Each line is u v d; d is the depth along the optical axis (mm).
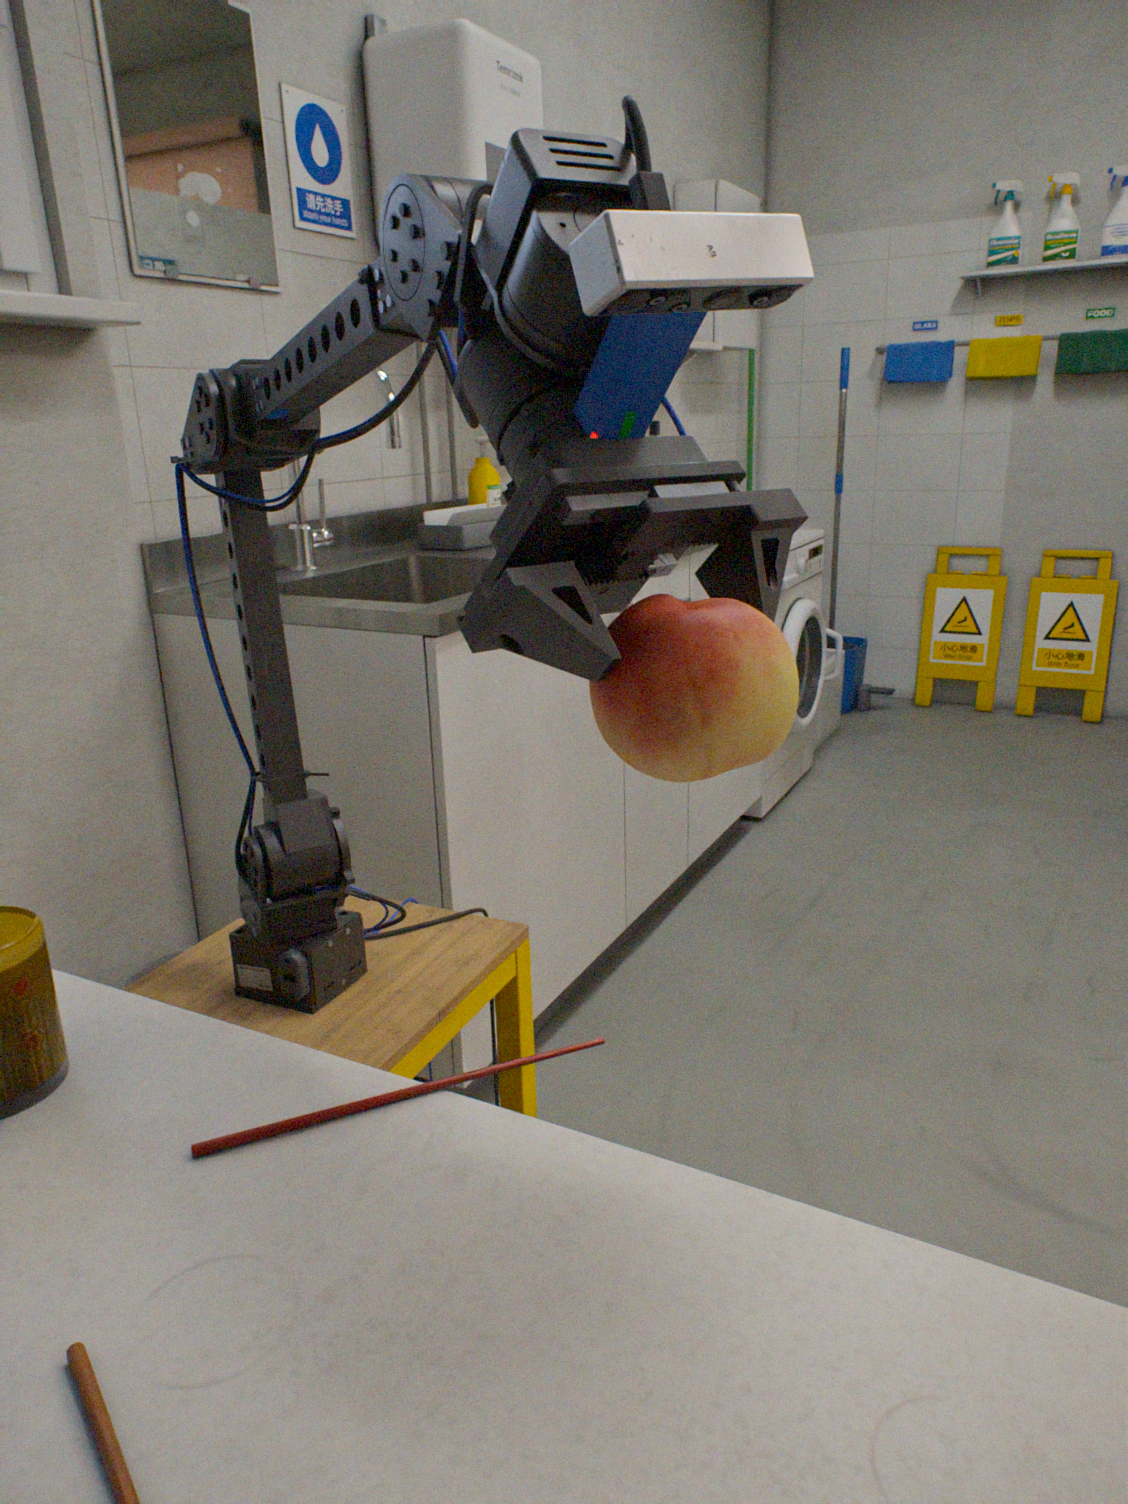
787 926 2420
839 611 4284
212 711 1728
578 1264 486
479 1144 567
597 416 433
